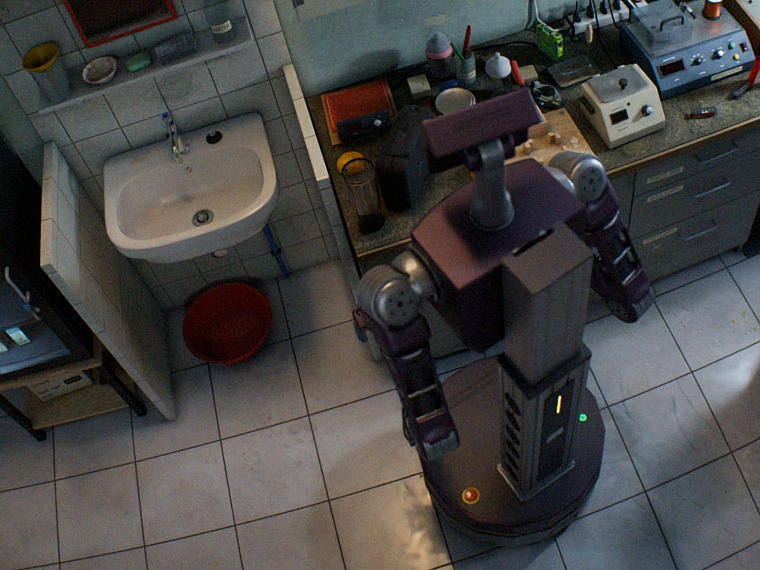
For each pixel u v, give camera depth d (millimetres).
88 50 2097
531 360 1405
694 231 2311
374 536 2202
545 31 2208
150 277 2797
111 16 2025
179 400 2670
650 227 2231
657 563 1921
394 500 2267
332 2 1782
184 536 2324
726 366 2268
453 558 2100
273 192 2126
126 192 2283
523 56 2286
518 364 1484
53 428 2693
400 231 1965
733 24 2048
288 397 2591
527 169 1470
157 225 2318
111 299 2353
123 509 2426
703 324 2390
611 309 1647
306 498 2333
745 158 2108
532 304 1264
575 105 2111
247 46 2054
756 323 2333
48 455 2618
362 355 2637
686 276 2526
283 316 2815
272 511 2326
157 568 2264
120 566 2288
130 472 2516
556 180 1437
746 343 2298
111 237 2142
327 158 2188
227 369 2716
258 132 2290
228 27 2037
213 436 2549
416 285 1413
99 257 2370
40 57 2035
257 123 2317
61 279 2004
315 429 2489
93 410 2598
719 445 2103
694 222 2274
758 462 2024
